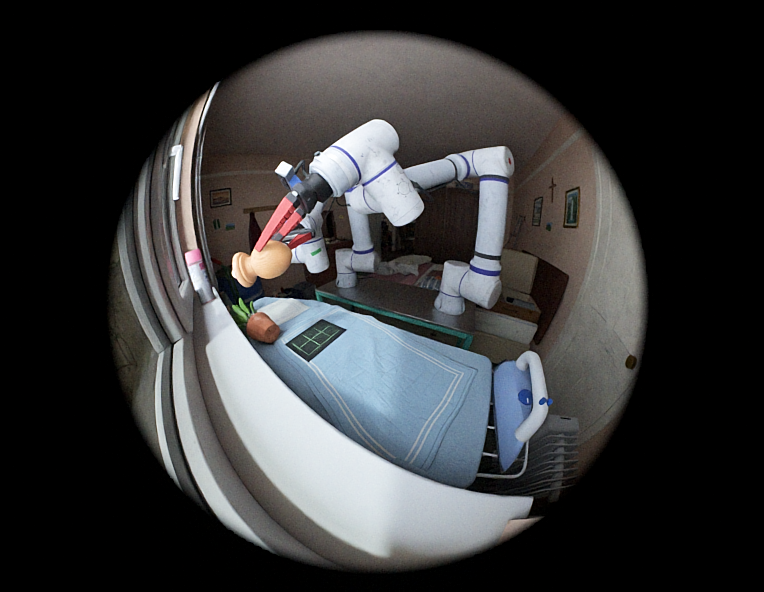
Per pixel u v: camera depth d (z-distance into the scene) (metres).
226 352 0.221
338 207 3.138
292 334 0.524
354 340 0.505
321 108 0.834
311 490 0.078
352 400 0.322
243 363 0.206
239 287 1.427
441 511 0.058
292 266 2.639
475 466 0.170
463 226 2.749
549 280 0.910
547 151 0.622
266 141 1.161
